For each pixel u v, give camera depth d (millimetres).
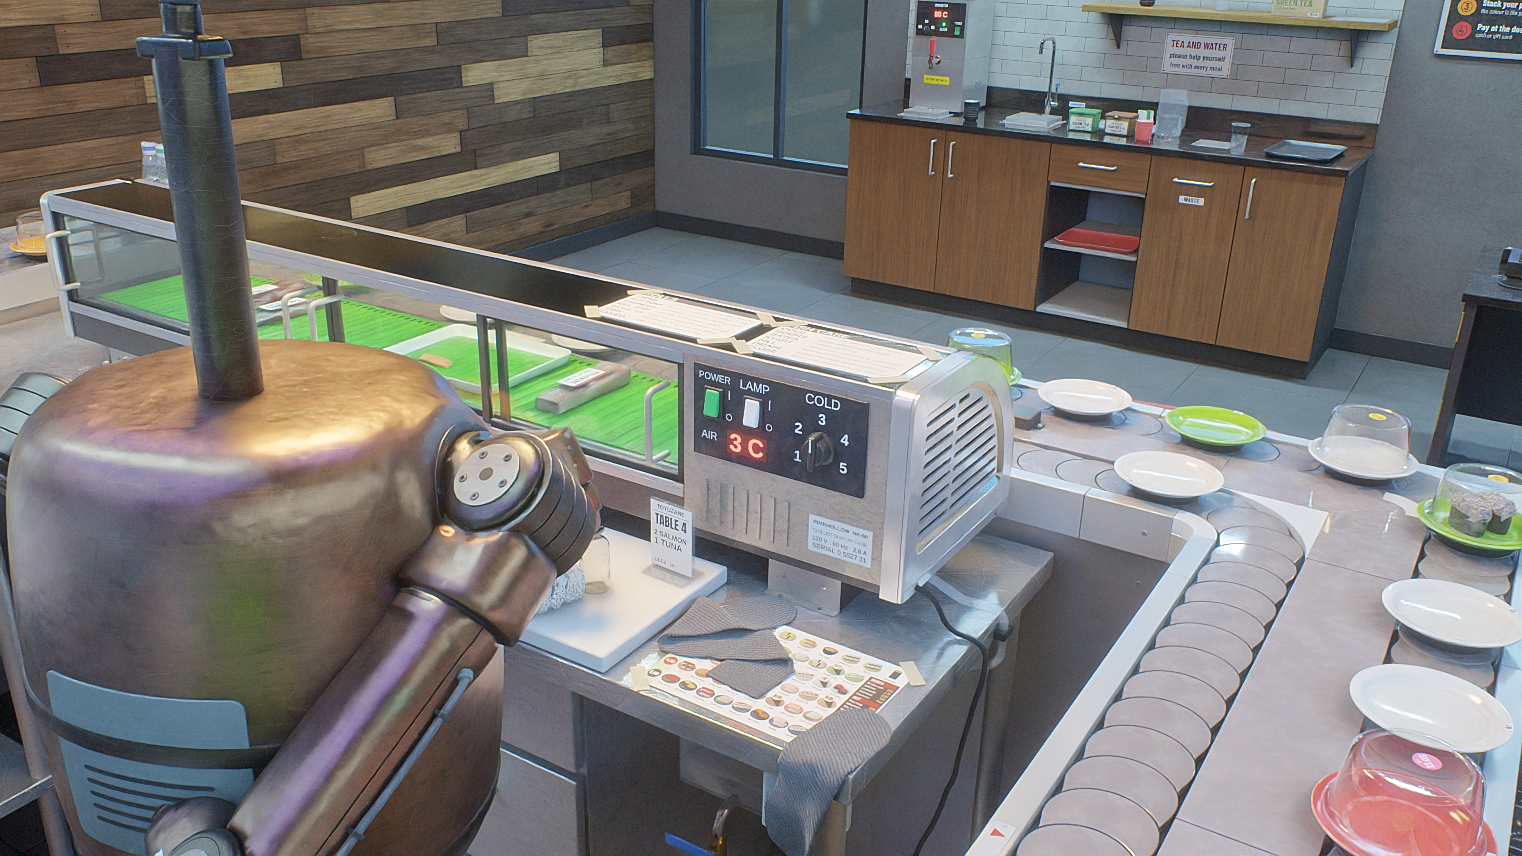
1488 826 1113
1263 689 1349
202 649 971
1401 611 1474
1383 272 5545
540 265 1947
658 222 7571
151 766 1010
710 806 2060
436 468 1049
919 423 1491
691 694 1486
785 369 1553
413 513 1025
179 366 1130
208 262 1010
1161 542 1748
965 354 1614
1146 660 1403
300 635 984
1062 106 6051
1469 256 5347
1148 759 1240
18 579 1021
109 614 973
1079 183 5528
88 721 1012
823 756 1375
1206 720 1302
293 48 5216
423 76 5835
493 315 1794
